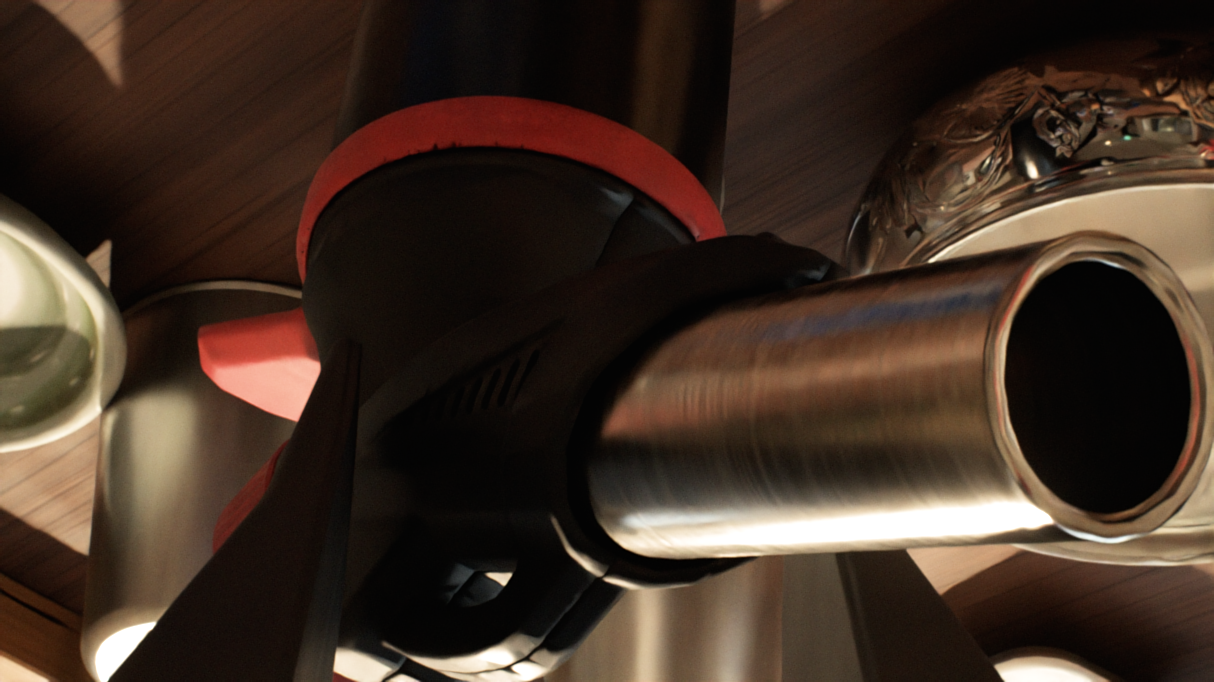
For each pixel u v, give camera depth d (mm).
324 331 287
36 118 488
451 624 258
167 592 488
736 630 519
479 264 274
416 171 277
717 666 513
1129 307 205
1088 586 592
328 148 488
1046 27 445
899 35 449
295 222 507
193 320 521
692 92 296
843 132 471
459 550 263
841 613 240
